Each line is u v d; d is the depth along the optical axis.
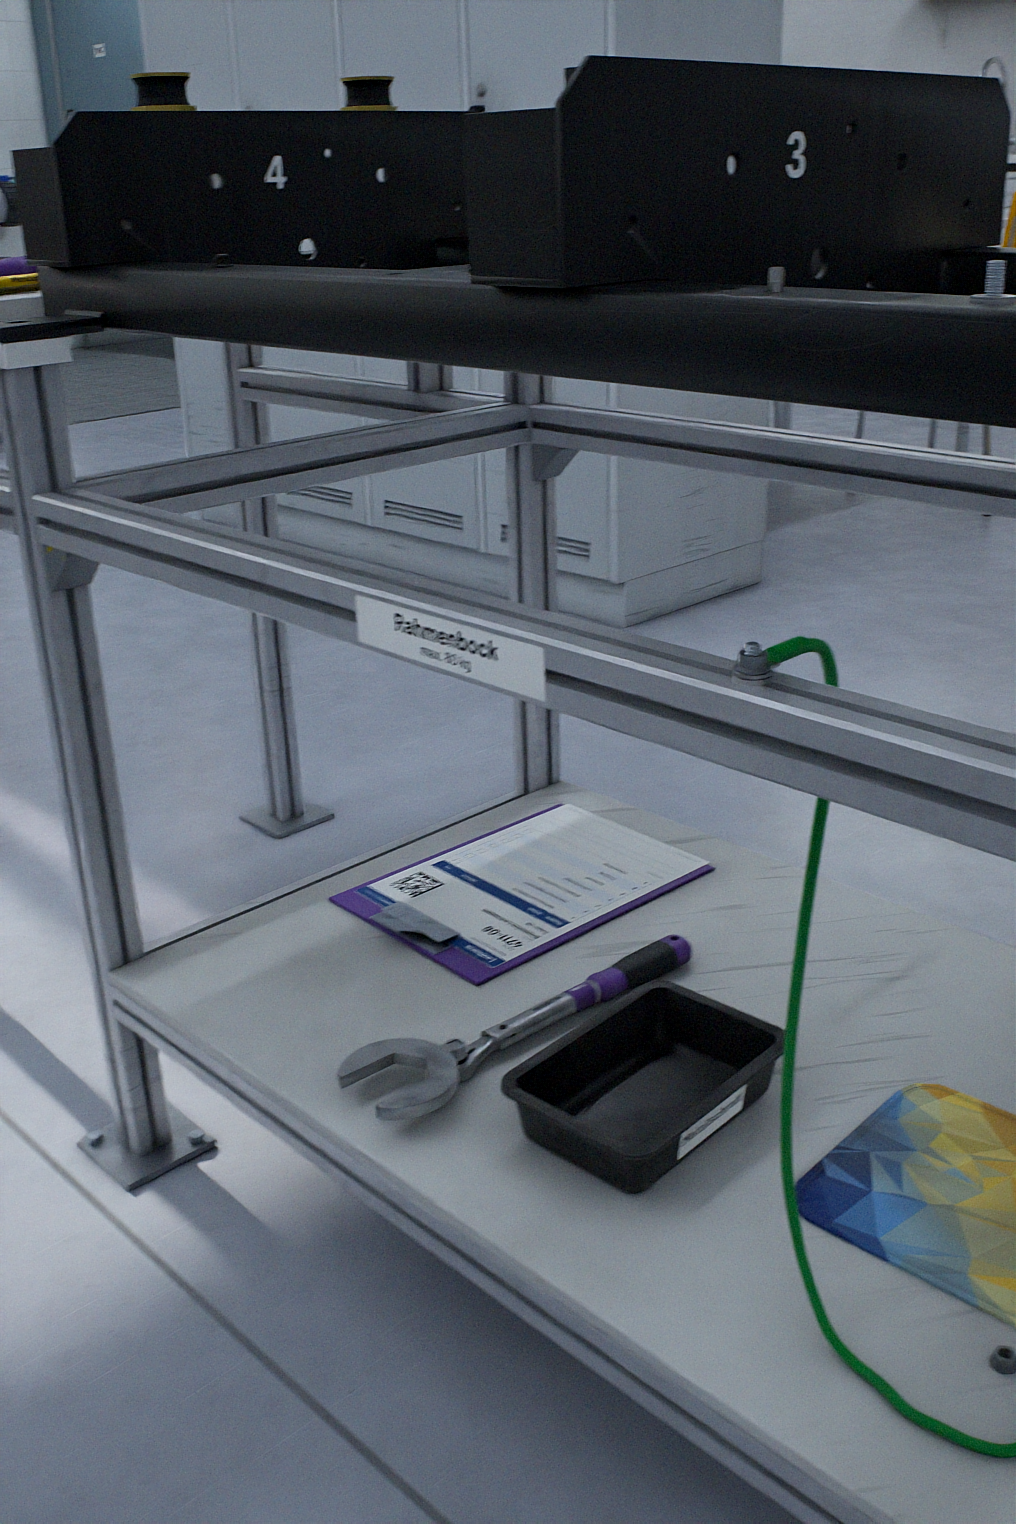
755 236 0.856
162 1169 1.379
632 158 0.767
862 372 0.660
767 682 0.677
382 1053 1.129
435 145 1.336
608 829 1.549
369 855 1.545
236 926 1.382
